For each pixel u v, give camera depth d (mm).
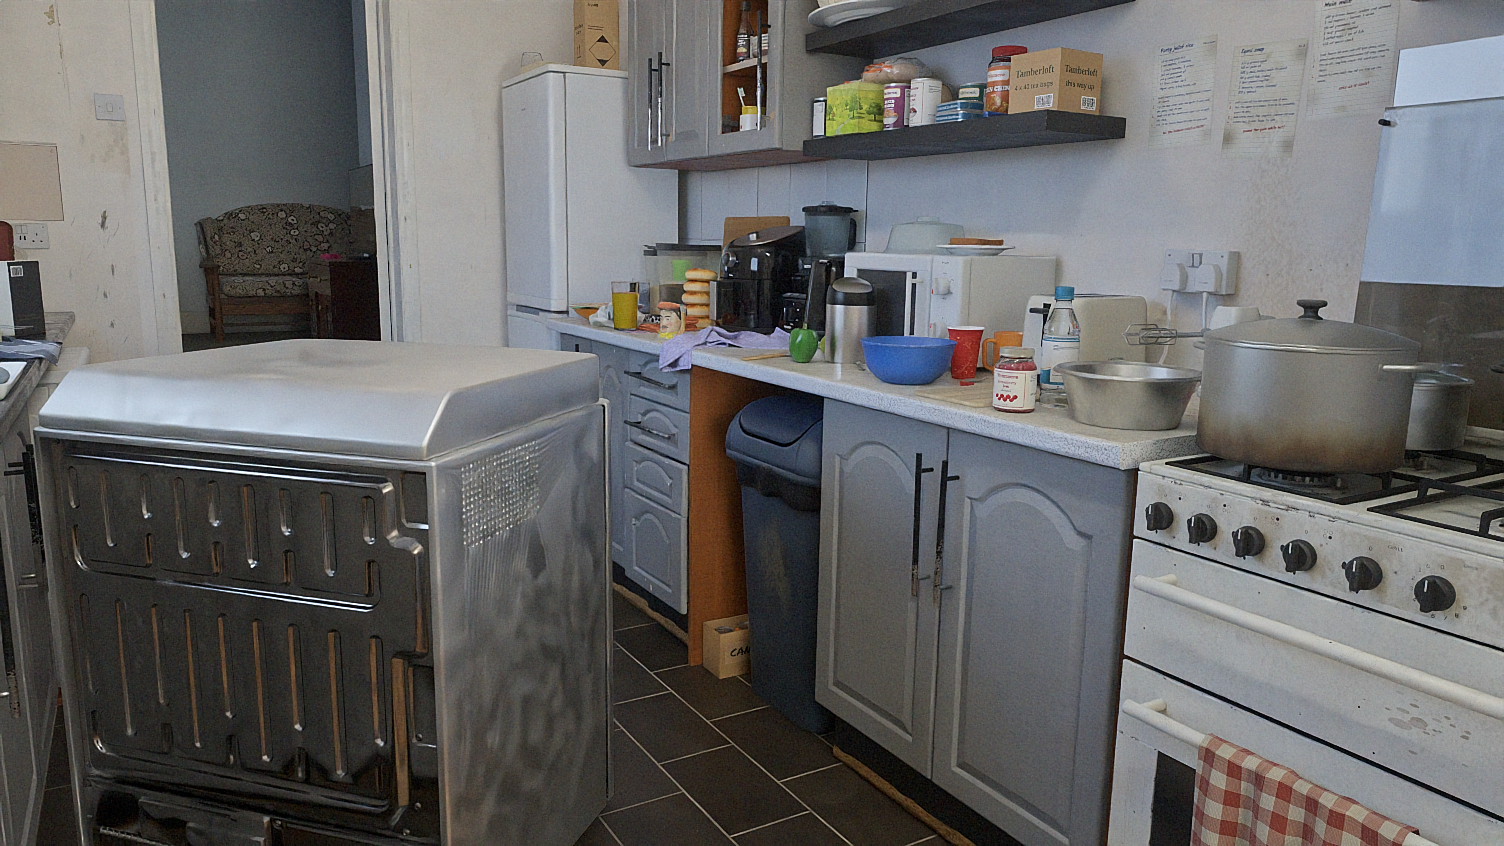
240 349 1986
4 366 1999
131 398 1633
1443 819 1184
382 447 1477
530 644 1767
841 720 2397
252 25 7731
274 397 1572
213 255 7557
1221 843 1360
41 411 1657
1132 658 1636
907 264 2396
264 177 7934
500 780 1698
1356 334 1333
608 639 2087
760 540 2617
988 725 1871
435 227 4146
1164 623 1495
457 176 4158
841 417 2193
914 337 2231
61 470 1671
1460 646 1155
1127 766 1573
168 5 7442
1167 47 2104
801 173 3270
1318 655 1298
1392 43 1733
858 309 2421
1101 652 1630
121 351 3662
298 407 1549
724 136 3047
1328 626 1284
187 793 1731
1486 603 1130
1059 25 2342
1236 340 1375
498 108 4198
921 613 2011
